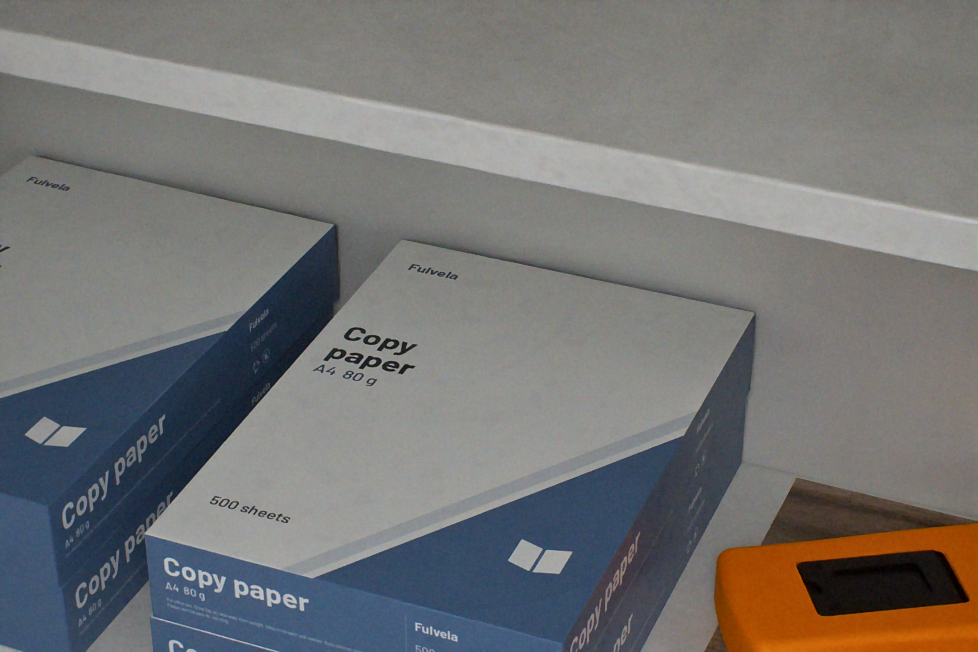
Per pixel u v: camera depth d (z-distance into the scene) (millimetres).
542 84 906
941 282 1190
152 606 1098
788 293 1232
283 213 1334
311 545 1066
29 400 1170
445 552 1061
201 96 927
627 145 862
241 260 1288
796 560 1163
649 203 865
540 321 1232
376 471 1116
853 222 833
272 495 1099
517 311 1241
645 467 1118
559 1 974
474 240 1300
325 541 1069
